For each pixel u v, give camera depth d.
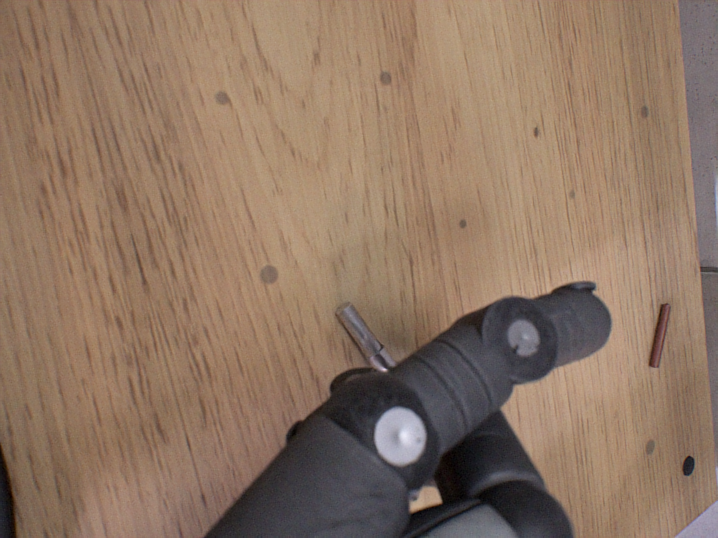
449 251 0.267
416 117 0.252
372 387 0.119
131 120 0.190
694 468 0.397
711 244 0.420
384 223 0.246
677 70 0.357
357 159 0.237
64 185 0.181
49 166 0.178
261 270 0.218
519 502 0.113
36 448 0.181
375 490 0.105
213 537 0.104
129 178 0.191
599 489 0.340
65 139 0.180
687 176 0.370
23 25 0.172
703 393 0.397
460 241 0.270
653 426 0.366
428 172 0.257
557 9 0.296
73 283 0.184
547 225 0.302
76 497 0.188
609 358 0.337
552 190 0.302
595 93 0.316
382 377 0.122
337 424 0.115
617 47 0.324
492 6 0.272
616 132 0.328
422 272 0.259
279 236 0.221
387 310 0.250
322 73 0.226
